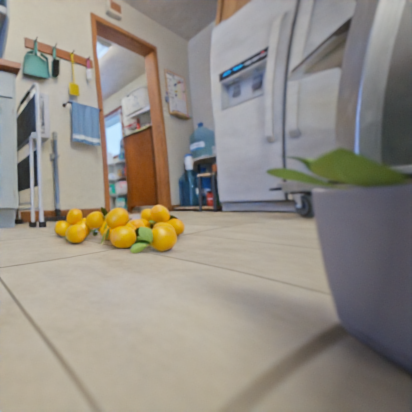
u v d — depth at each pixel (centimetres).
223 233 58.2
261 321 15.9
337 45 91.6
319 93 131.7
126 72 325.3
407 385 12.6
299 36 135.7
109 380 10.7
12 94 104.1
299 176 16.1
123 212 48.1
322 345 14.2
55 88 165.0
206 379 10.8
